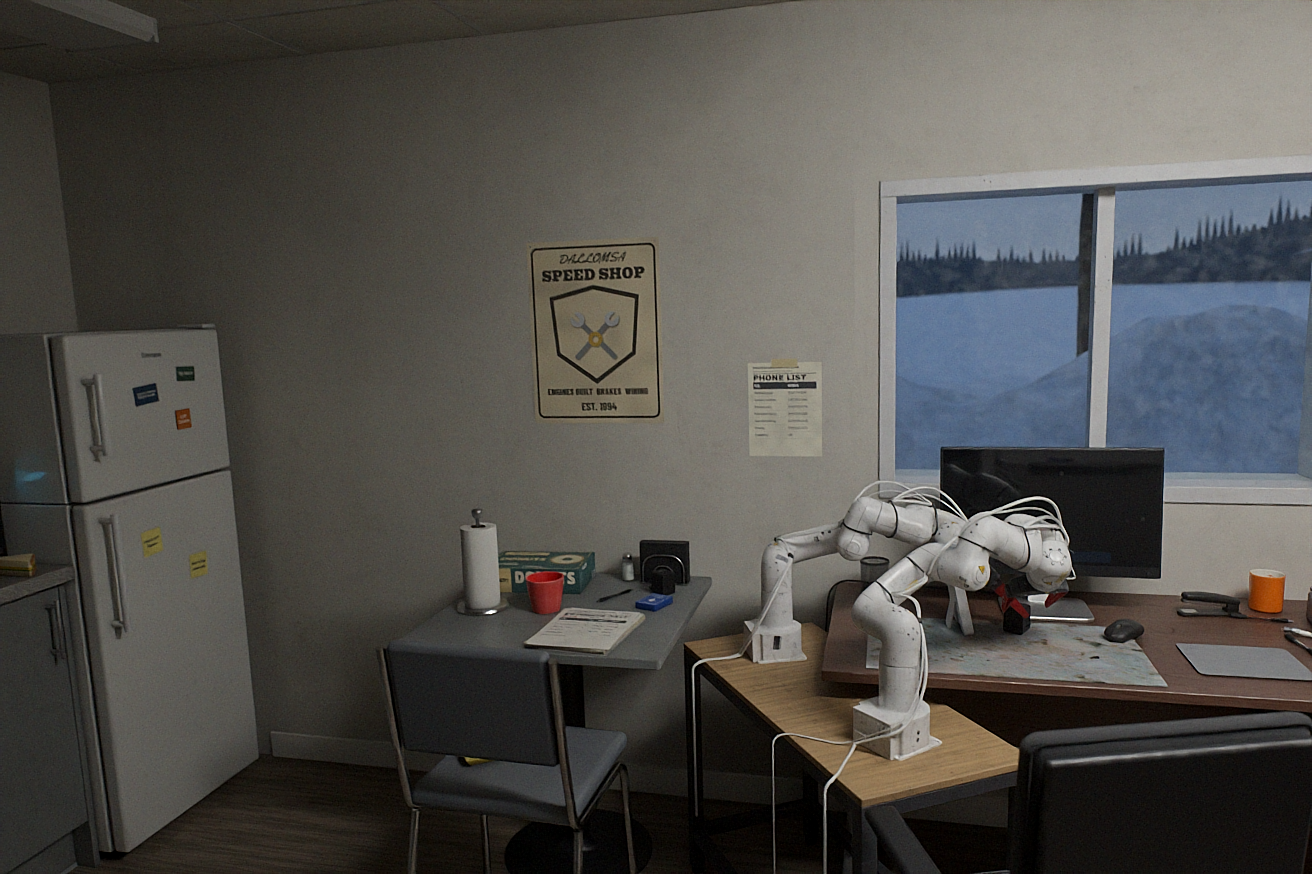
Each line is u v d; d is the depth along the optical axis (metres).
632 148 2.763
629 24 2.711
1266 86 2.357
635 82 2.732
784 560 2.370
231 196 3.107
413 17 2.623
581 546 2.994
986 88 2.511
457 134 2.886
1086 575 2.415
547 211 2.854
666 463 2.884
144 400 2.775
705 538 2.890
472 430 3.024
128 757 2.727
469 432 3.028
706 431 2.838
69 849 2.724
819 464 2.771
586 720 3.083
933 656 2.178
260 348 3.167
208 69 3.057
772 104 2.649
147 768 2.797
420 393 3.049
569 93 2.784
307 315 3.105
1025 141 2.508
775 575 2.370
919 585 1.969
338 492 3.179
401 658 2.007
